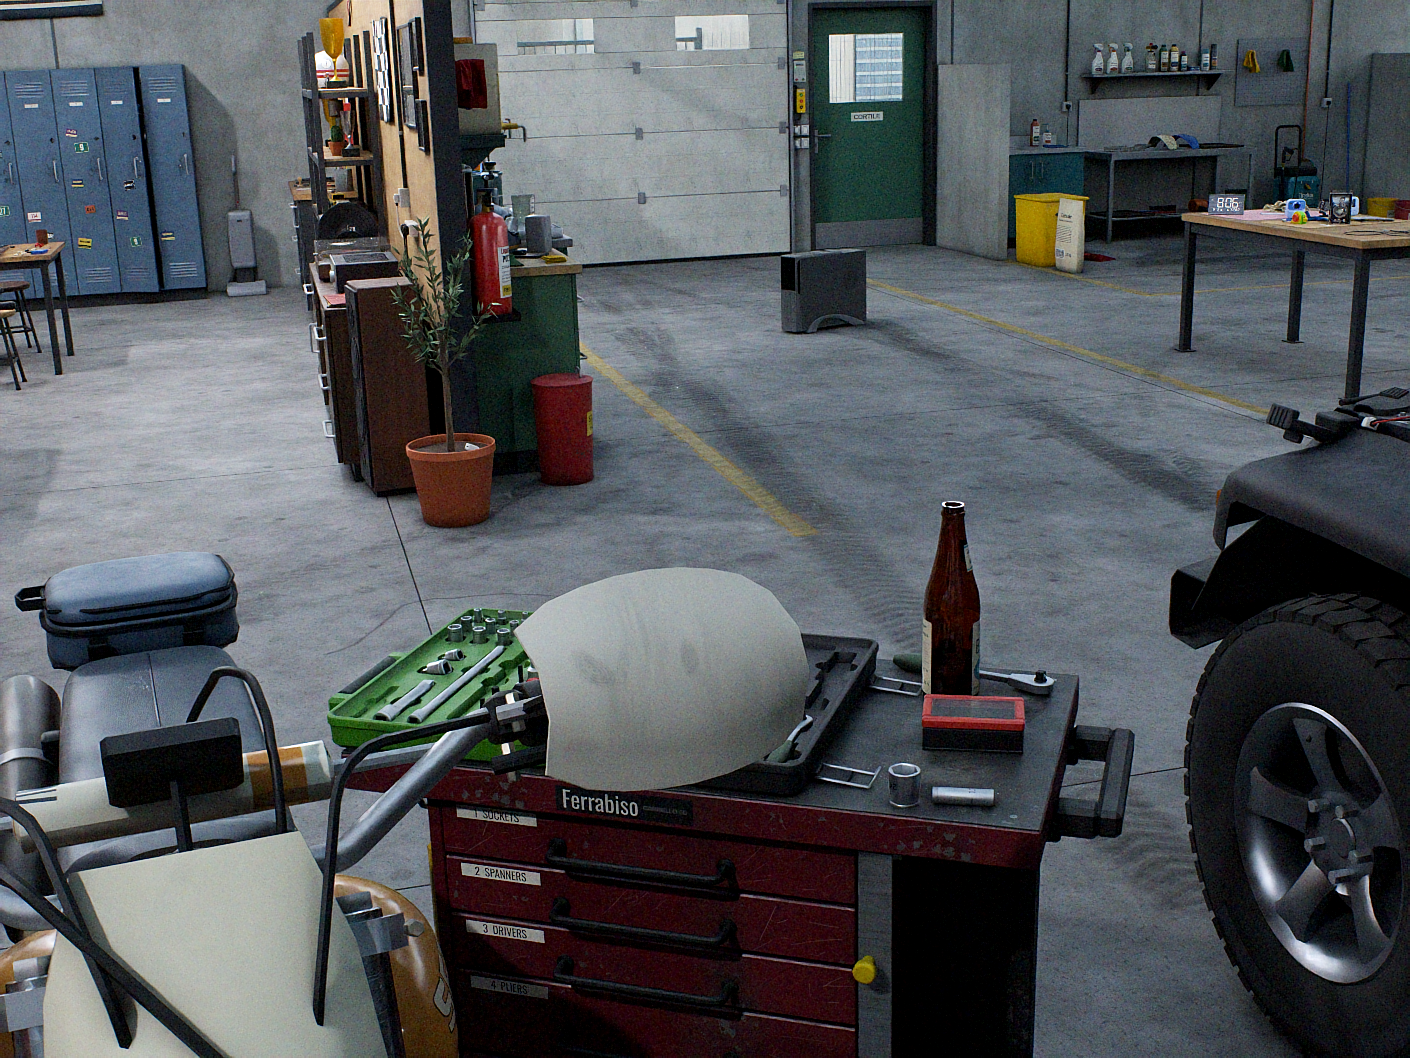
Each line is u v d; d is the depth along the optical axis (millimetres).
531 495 6539
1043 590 5190
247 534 6110
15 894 1020
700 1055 1844
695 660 1129
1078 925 3192
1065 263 12654
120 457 7430
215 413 8338
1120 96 14772
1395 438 2639
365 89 8614
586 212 13689
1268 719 2741
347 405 6753
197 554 2171
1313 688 2585
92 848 1535
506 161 13397
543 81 13306
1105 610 4987
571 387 6543
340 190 10994
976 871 1923
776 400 8213
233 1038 967
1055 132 14696
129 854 1282
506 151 13377
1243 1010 2889
